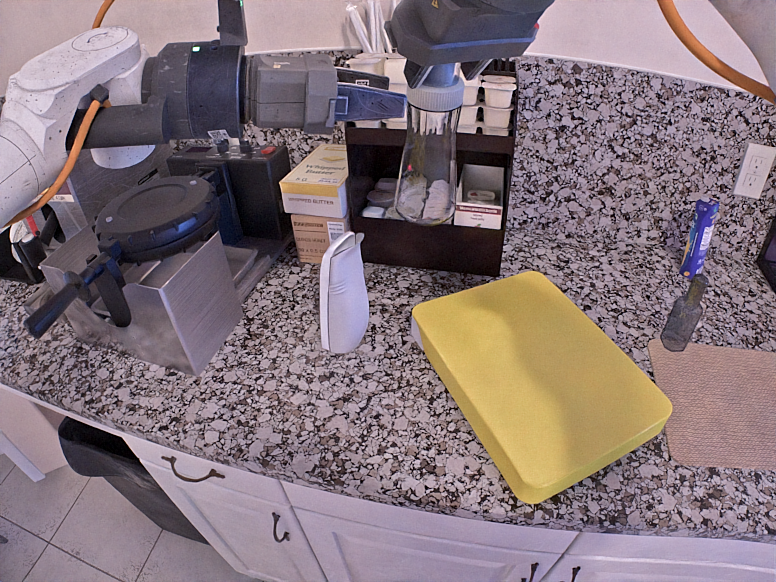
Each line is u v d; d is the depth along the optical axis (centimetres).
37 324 49.6
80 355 70.3
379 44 73.7
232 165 82.1
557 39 70.8
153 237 62.0
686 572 55.3
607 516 45.9
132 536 129.5
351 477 52.8
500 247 77.8
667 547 50.8
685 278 79.2
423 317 68.2
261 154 82.4
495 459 52.5
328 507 62.4
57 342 73.0
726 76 18.3
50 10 85.9
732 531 41.8
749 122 66.4
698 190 78.0
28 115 26.2
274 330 73.6
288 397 62.8
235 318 74.3
